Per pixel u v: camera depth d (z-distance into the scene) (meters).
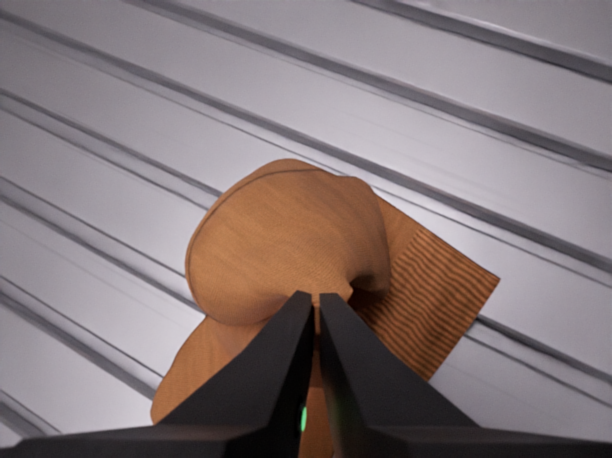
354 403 0.076
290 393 0.088
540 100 0.208
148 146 0.236
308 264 0.122
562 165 0.199
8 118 0.255
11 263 0.232
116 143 0.240
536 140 0.211
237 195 0.148
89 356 0.214
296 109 0.227
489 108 0.211
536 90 0.209
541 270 0.190
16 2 0.276
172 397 0.191
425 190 0.211
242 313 0.133
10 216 0.239
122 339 0.212
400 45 0.226
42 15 0.270
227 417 0.072
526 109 0.208
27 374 0.215
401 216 0.203
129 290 0.218
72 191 0.236
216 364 0.195
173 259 0.218
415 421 0.070
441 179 0.206
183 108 0.238
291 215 0.138
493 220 0.205
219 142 0.229
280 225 0.135
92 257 0.225
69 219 0.246
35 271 0.228
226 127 0.231
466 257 0.195
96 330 0.215
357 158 0.216
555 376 0.190
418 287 0.194
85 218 0.231
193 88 0.240
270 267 0.124
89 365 0.212
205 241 0.140
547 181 0.198
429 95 0.219
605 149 0.198
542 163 0.201
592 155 0.201
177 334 0.208
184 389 0.193
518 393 0.180
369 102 0.221
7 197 0.256
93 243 0.240
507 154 0.204
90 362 0.212
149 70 0.248
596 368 0.178
